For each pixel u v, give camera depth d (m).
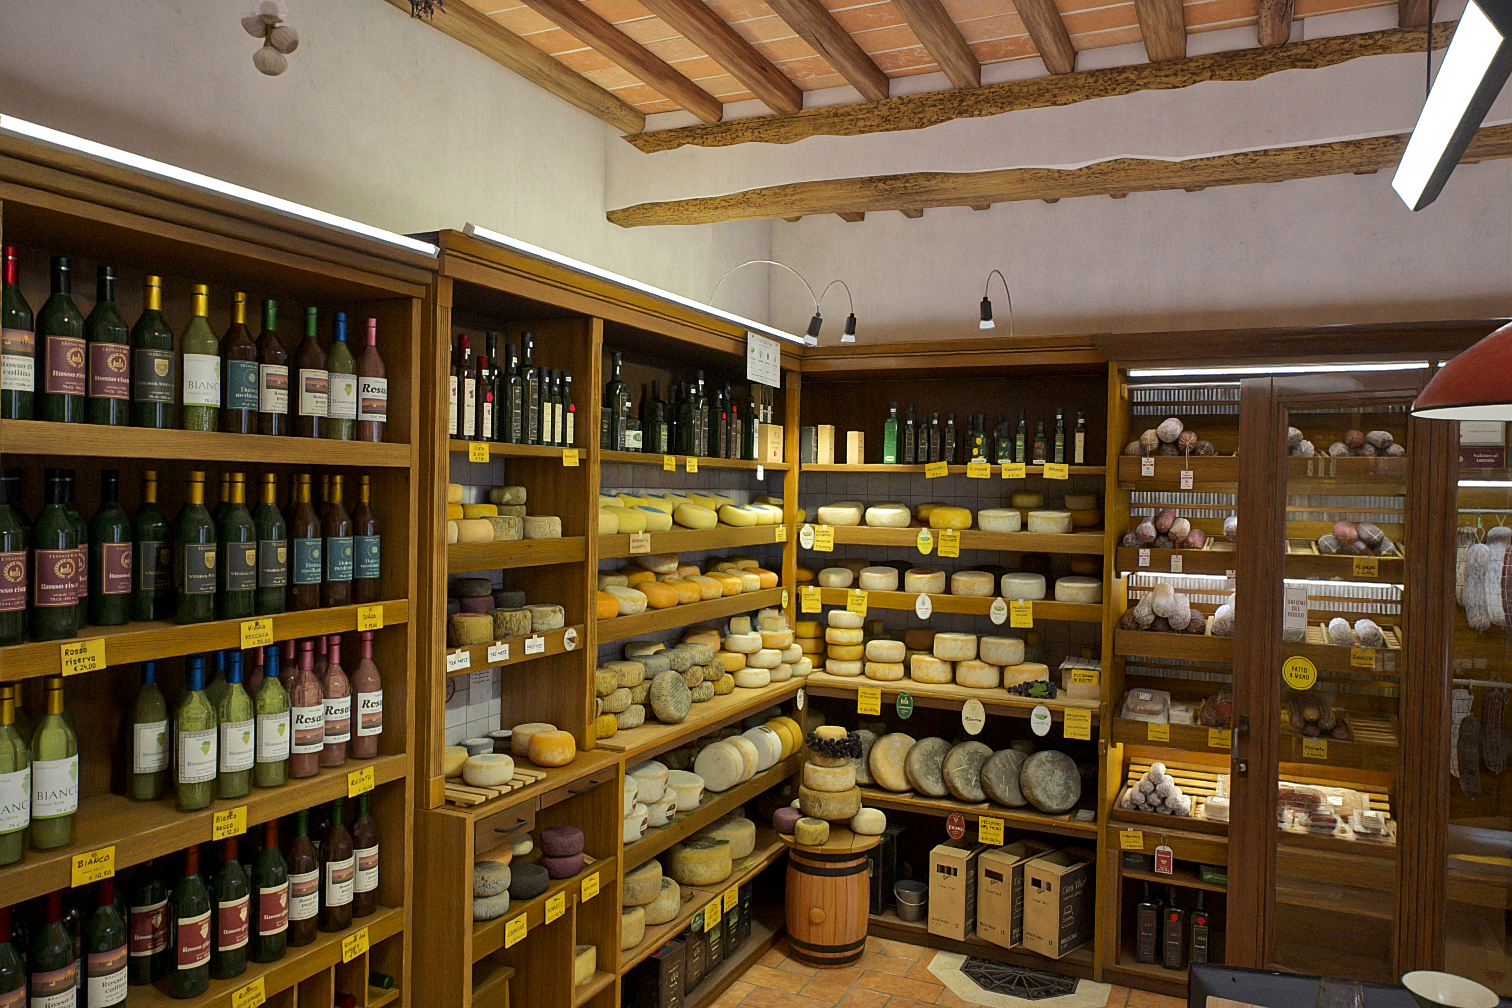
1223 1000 2.290
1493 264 3.970
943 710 4.843
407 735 2.575
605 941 3.240
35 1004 1.876
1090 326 4.577
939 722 4.851
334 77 2.755
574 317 3.270
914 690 4.335
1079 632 4.590
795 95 3.515
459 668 2.743
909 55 3.256
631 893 3.426
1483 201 3.982
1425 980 2.063
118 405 1.959
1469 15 1.752
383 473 2.598
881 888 4.415
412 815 2.596
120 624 2.097
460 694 3.229
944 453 4.456
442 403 2.650
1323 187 4.203
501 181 3.365
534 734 3.097
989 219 4.755
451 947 2.615
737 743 4.035
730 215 3.798
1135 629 4.109
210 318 2.430
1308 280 4.227
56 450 1.808
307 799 2.307
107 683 2.233
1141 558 4.008
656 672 3.628
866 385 4.987
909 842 4.914
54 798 1.879
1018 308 4.704
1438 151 2.275
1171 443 4.052
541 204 3.553
